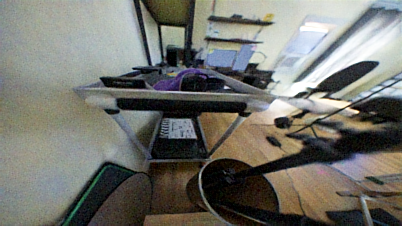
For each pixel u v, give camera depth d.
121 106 0.168
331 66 2.445
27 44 0.179
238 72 2.319
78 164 0.275
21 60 0.173
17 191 0.171
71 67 0.253
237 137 1.306
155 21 0.997
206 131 1.378
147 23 0.826
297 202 0.724
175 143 0.595
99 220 0.294
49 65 0.210
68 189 0.250
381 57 2.339
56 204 0.226
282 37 1.967
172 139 0.599
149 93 0.231
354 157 0.104
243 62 2.129
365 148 0.092
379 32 1.898
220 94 0.240
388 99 1.634
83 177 0.290
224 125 1.532
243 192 0.440
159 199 0.692
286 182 0.842
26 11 0.177
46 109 0.207
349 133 0.102
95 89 0.218
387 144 0.082
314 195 0.769
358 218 0.627
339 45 2.050
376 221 0.615
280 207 0.265
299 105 2.488
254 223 0.266
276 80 2.750
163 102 0.170
